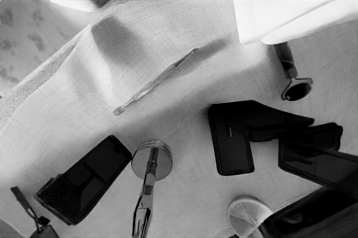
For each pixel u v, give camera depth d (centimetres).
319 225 76.3
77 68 15.3
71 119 16.9
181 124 17.8
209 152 19.2
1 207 19.5
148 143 16.9
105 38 14.6
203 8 14.5
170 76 16.2
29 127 16.8
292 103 18.0
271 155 20.0
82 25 20.5
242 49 15.8
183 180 20.2
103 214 21.1
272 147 19.7
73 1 17.4
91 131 17.4
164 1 14.1
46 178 18.8
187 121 17.7
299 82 17.3
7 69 21.5
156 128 17.8
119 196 20.4
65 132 17.3
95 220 21.4
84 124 17.1
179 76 16.2
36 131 17.0
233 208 19.7
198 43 15.4
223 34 15.3
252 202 18.8
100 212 21.0
